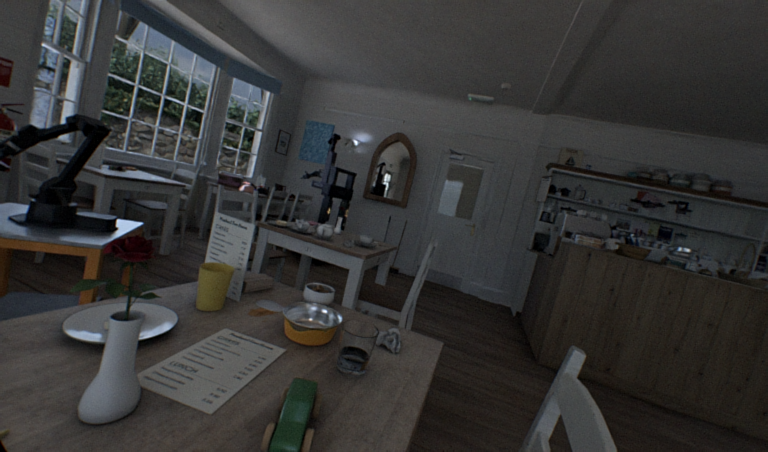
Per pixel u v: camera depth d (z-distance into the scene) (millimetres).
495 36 2846
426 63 3728
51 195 1187
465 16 2667
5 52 2193
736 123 3340
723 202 3625
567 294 2678
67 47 2678
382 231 5031
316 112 5375
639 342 2531
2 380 400
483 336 3066
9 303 1238
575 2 2212
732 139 3734
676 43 2374
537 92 3759
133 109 3485
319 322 783
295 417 414
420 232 4844
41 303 1295
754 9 1910
